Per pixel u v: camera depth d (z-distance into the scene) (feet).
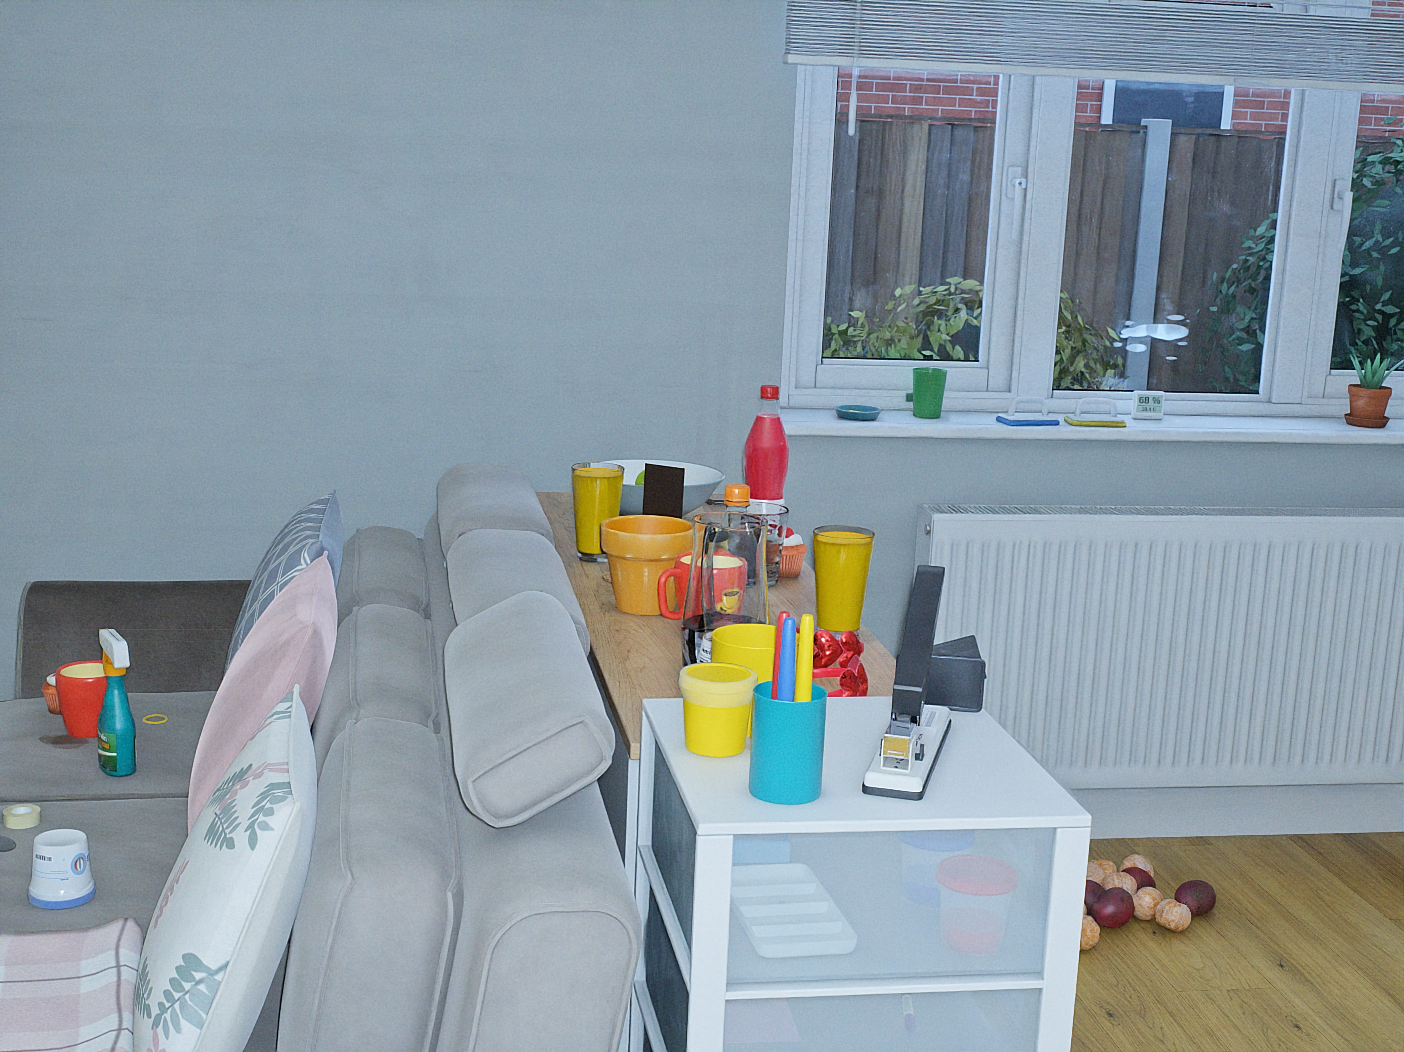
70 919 8.176
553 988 6.013
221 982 6.332
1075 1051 10.545
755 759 6.031
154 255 11.814
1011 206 13.284
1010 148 13.191
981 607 12.808
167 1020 6.398
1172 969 11.637
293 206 11.887
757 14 12.098
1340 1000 11.315
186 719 10.842
